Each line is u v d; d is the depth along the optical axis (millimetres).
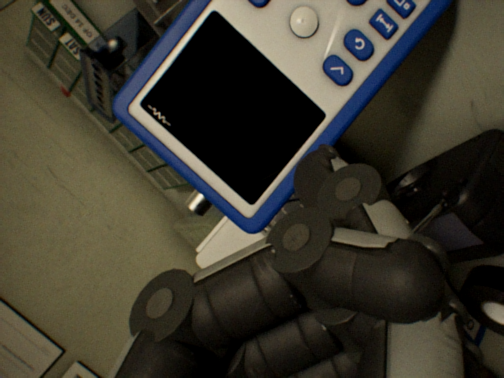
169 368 95
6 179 636
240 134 209
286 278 96
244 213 213
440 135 292
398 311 84
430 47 250
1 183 632
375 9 204
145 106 207
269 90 207
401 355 93
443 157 286
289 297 97
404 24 205
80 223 682
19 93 654
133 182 730
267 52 205
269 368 114
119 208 714
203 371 101
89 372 664
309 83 207
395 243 89
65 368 654
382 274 85
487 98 252
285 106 208
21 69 658
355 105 208
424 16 205
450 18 231
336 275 91
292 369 115
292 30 208
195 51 205
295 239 98
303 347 112
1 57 646
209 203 222
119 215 713
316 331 111
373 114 315
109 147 715
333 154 148
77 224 680
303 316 113
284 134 209
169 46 204
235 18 203
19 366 618
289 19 204
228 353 115
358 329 108
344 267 90
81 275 676
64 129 682
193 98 207
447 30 237
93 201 695
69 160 682
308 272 93
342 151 364
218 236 545
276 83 207
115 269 703
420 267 84
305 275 94
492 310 376
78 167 688
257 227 213
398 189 319
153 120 207
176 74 206
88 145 698
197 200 220
